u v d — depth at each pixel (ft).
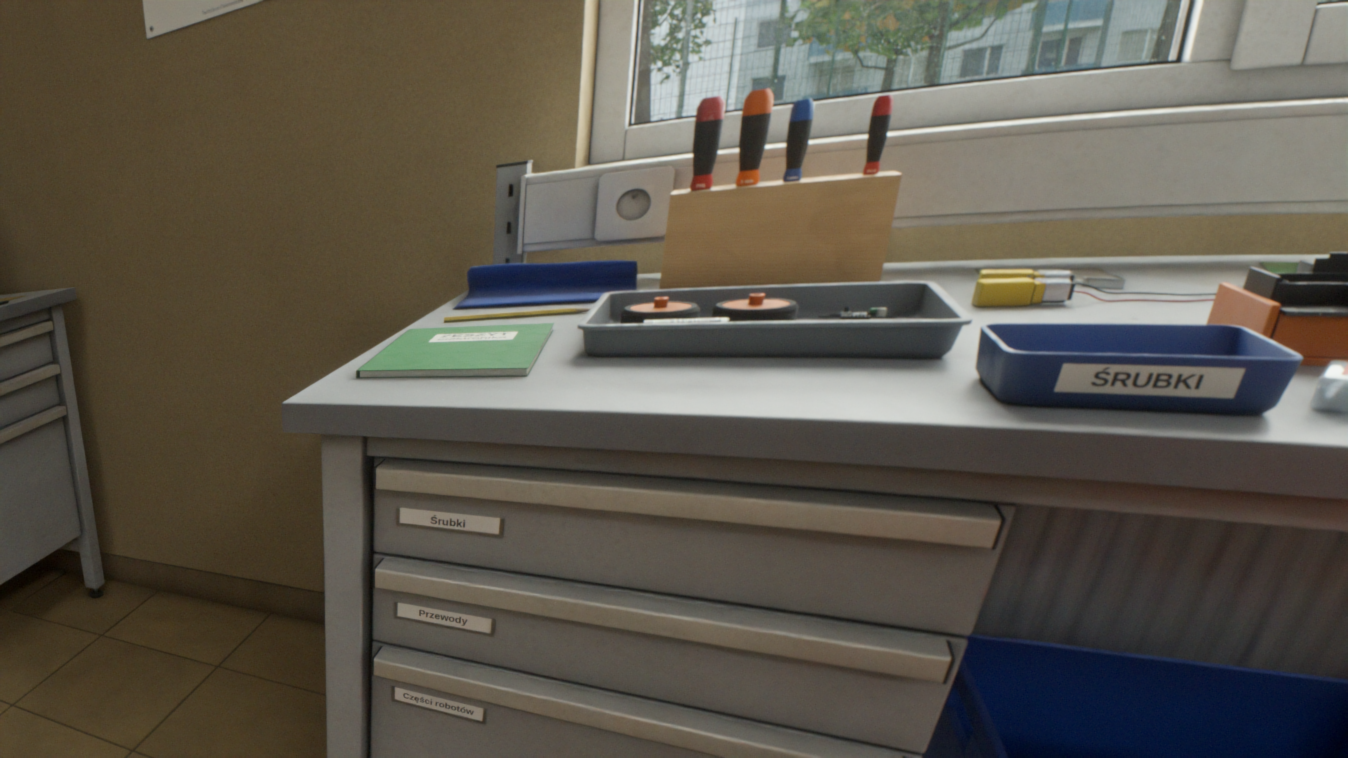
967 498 1.456
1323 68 2.279
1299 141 1.885
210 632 5.987
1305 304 1.314
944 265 2.606
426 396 2.085
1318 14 2.208
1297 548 2.396
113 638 6.163
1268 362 1.116
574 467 1.930
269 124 4.598
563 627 2.135
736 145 3.572
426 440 2.149
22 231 6.156
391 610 2.468
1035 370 1.333
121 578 7.037
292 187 4.669
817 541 1.675
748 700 1.896
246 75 4.562
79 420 6.251
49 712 5.360
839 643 1.655
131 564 6.880
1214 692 2.309
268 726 4.823
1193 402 1.203
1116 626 2.835
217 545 6.199
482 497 2.056
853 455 1.476
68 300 5.801
